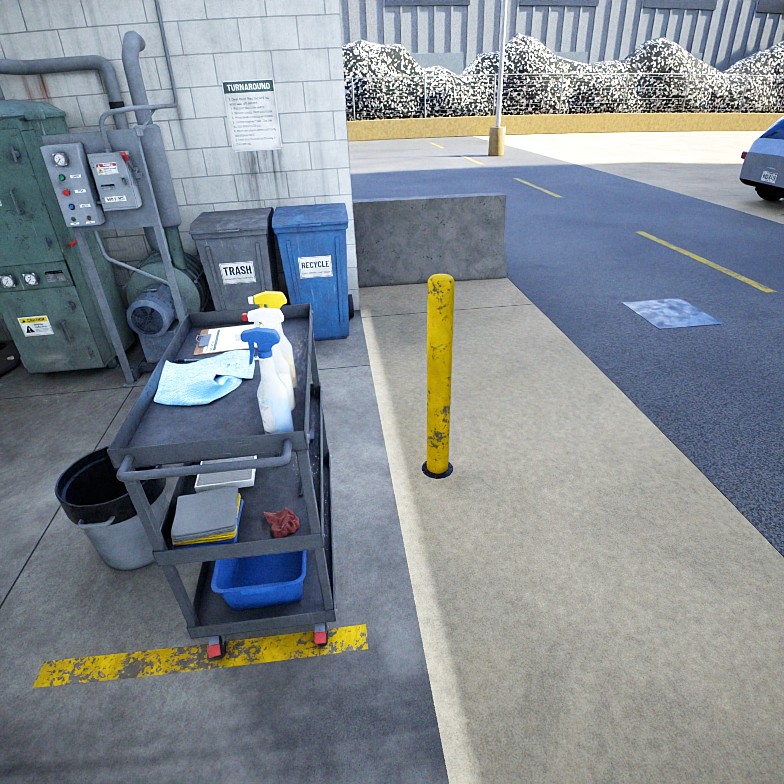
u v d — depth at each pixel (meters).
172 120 3.517
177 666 1.712
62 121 3.020
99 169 2.642
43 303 3.200
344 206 3.692
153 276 3.313
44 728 1.531
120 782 1.402
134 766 1.440
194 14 3.204
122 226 2.910
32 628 1.843
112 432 2.964
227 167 3.733
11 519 2.350
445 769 1.421
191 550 1.420
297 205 3.949
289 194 3.897
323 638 1.674
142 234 3.903
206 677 1.678
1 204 2.856
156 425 1.396
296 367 1.667
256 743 1.495
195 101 3.475
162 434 1.358
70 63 3.153
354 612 1.885
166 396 1.510
